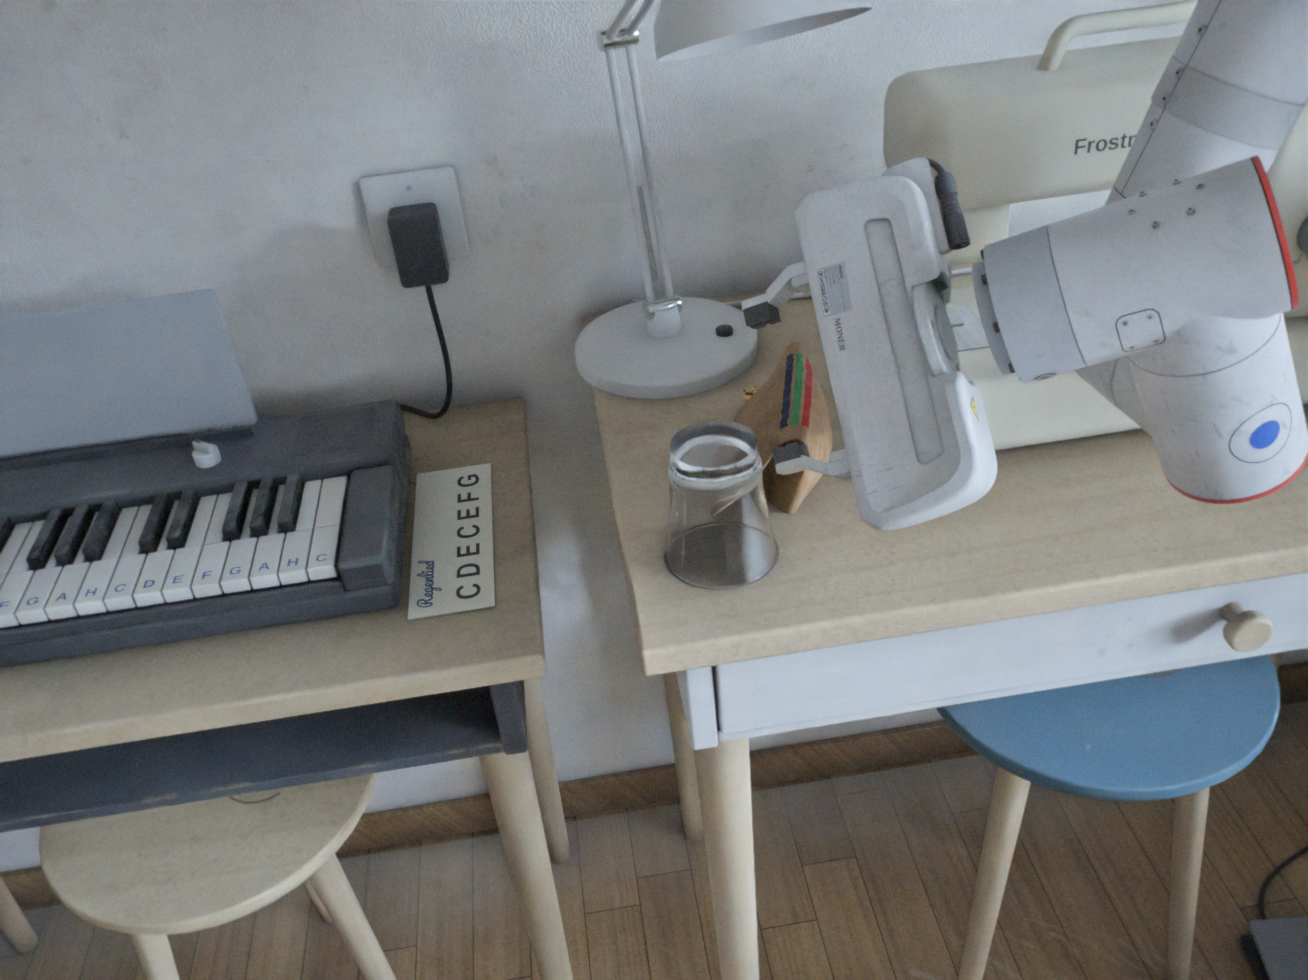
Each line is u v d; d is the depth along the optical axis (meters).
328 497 1.002
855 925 1.423
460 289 1.159
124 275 1.109
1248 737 1.020
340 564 0.917
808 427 0.846
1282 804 1.508
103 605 0.918
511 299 1.172
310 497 1.005
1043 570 0.798
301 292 1.140
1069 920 1.402
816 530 0.857
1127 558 0.800
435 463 1.127
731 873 0.975
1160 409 0.647
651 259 1.060
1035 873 1.458
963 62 1.095
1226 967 1.336
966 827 1.524
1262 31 0.631
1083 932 1.387
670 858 1.527
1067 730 1.045
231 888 1.038
